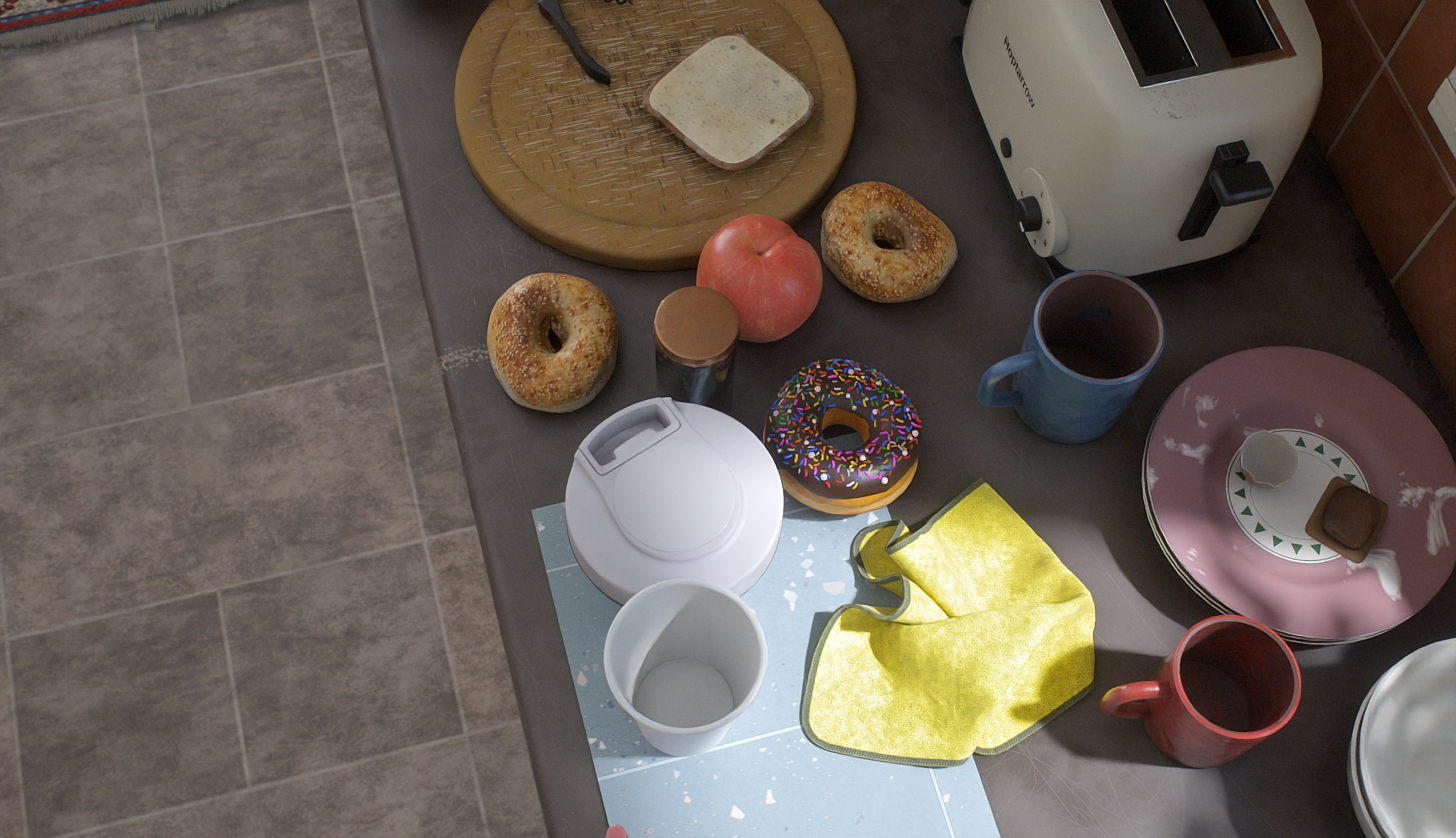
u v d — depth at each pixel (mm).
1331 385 1073
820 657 1007
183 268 2167
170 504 2024
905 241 1112
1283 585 1014
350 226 2203
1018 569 1035
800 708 998
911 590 995
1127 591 1039
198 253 2178
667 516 946
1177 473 1042
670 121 1139
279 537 2010
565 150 1144
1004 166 1134
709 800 972
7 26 2321
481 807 1878
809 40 1194
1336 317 1130
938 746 980
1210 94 972
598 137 1150
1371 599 1010
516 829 1868
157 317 2135
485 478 1058
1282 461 1047
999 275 1135
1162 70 1027
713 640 968
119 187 2218
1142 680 1014
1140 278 1109
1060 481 1070
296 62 2316
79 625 1954
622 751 983
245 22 2343
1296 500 1047
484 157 1140
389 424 2080
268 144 2255
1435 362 1113
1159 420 1054
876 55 1213
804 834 965
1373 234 1150
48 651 1939
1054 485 1069
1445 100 975
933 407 1090
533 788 1889
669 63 1179
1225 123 973
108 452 2051
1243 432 1067
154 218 2199
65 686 1922
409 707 1925
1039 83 1040
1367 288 1141
